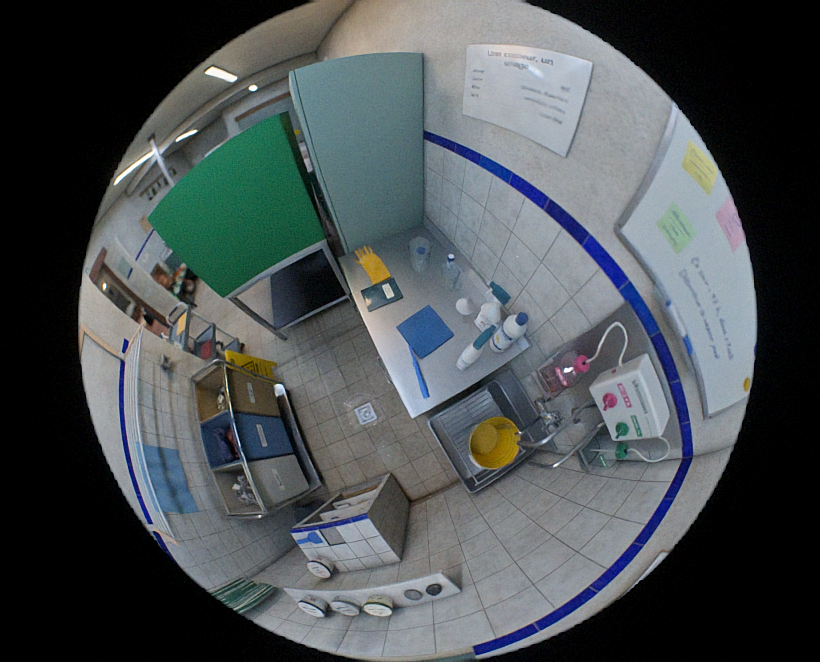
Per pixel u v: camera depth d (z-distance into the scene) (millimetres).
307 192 881
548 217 460
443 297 983
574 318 533
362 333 1888
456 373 830
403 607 201
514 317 682
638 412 278
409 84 445
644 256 238
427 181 926
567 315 557
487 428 1153
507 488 835
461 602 187
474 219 777
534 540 354
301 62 794
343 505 991
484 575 289
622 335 365
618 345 385
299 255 1204
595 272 399
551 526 373
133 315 1886
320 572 387
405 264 1074
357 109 486
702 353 120
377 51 400
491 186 589
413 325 909
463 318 935
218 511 437
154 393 433
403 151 752
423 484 1332
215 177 472
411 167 850
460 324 923
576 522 311
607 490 335
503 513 628
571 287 500
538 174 404
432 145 710
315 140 529
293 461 1109
